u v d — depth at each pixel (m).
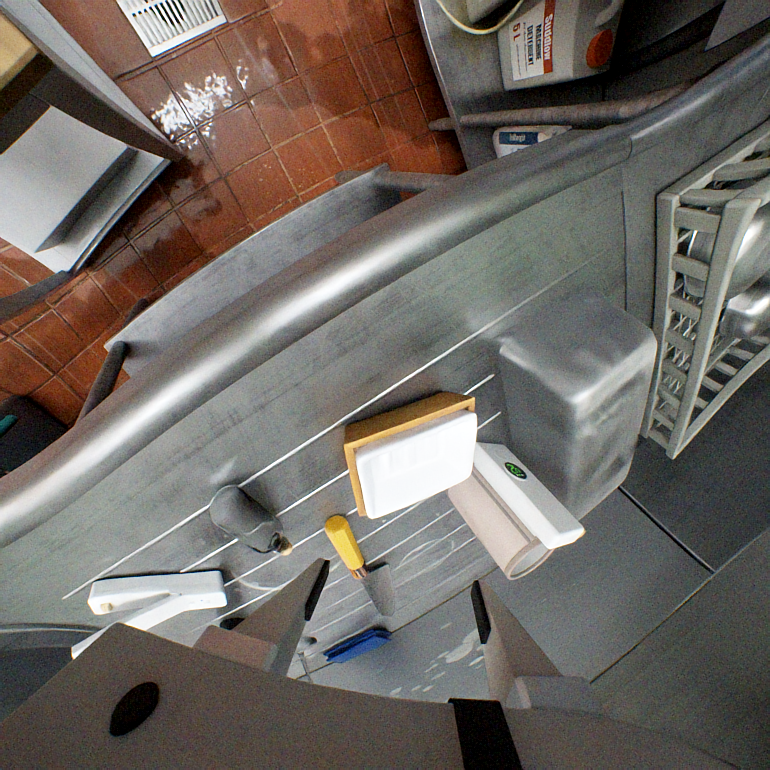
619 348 0.306
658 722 0.431
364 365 0.304
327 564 0.138
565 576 0.606
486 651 0.104
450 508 0.478
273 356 0.261
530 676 0.074
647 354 0.308
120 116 0.275
